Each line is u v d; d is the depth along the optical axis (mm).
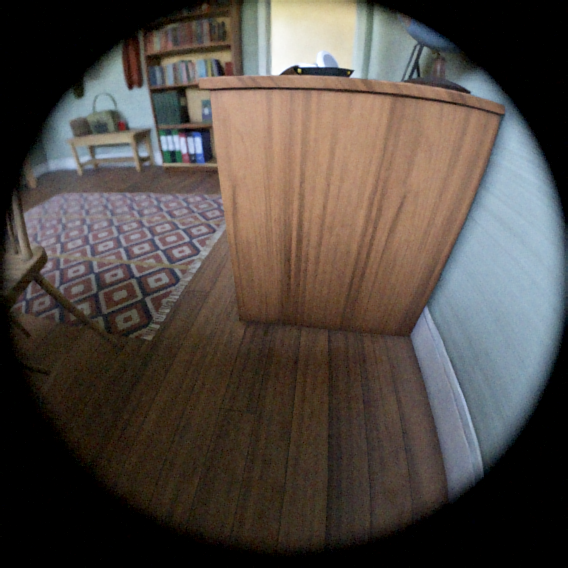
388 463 599
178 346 891
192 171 2714
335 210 668
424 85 502
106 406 695
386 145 554
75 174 2852
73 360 813
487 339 532
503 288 497
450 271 728
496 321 509
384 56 1568
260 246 769
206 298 1096
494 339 508
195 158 2590
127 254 1361
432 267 737
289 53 3172
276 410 719
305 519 501
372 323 915
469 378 577
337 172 607
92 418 660
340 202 653
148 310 1023
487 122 484
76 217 1777
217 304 1067
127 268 1256
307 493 548
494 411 465
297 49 3129
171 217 1745
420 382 787
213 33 1898
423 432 658
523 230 445
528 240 430
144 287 1140
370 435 660
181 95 2338
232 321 992
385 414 706
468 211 650
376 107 509
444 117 497
